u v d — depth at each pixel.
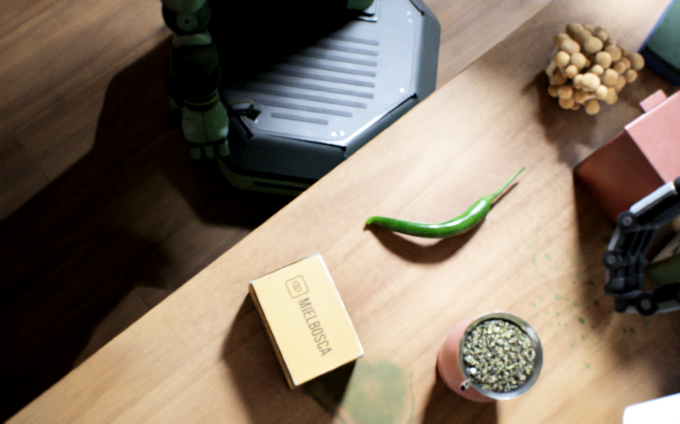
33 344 1.708
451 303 0.905
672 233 0.954
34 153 1.799
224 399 0.854
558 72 0.968
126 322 1.740
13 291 1.728
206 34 1.319
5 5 1.868
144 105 1.852
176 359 0.858
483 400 0.821
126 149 1.825
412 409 0.874
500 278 0.918
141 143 1.832
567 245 0.936
